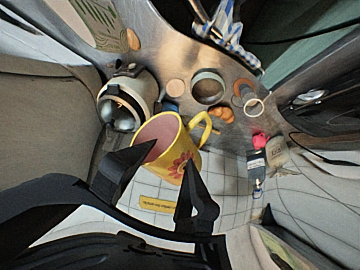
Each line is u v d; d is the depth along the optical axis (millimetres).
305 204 400
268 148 533
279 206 457
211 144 736
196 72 310
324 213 378
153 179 546
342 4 241
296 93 252
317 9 272
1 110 177
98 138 512
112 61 242
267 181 627
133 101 274
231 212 600
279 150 425
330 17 243
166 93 410
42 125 199
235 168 771
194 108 466
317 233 385
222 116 417
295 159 445
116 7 171
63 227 304
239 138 615
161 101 453
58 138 220
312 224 390
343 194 364
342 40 200
